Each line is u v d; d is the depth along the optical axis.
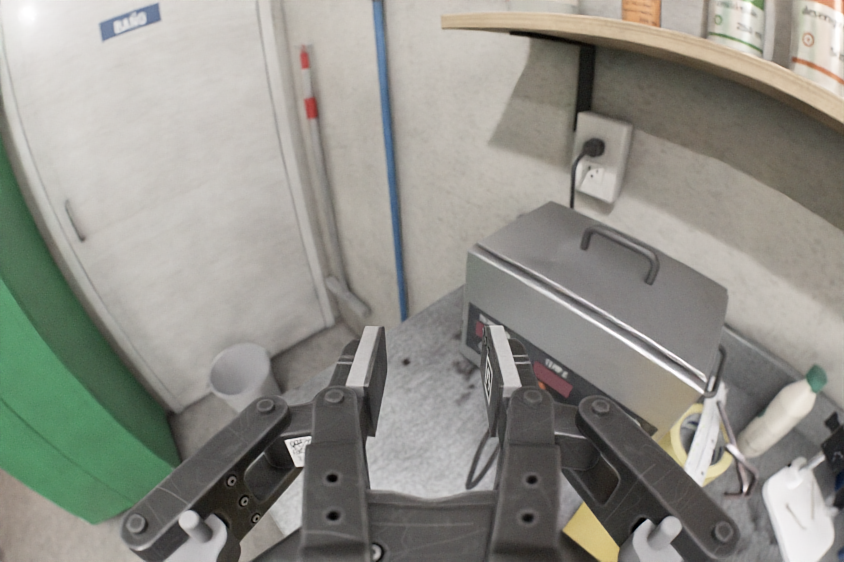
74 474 0.704
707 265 0.374
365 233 1.163
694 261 0.390
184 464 0.066
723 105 0.261
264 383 1.260
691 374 0.213
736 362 0.357
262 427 0.080
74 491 0.714
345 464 0.065
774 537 0.175
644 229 0.442
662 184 0.387
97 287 0.912
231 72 0.910
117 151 0.784
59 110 0.579
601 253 0.331
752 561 0.169
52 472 0.635
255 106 1.031
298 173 1.287
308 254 1.491
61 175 0.675
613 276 0.301
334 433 0.079
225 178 1.093
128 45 0.634
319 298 1.642
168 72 0.772
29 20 0.345
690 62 0.195
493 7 0.436
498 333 0.120
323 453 0.067
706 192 0.336
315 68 0.922
